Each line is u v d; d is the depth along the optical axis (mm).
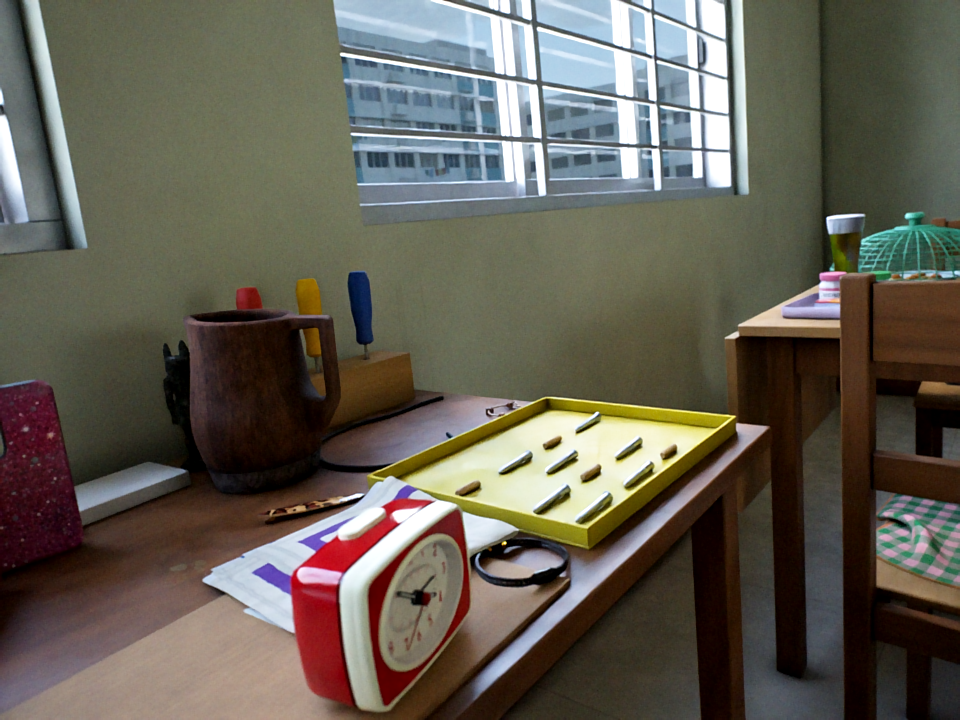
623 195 1847
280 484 701
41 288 736
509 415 829
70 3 750
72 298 760
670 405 2007
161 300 837
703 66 2449
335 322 1045
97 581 537
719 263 2276
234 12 900
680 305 2041
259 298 840
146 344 825
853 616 931
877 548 1031
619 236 1734
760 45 2528
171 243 845
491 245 1334
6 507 562
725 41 2389
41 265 736
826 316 1280
